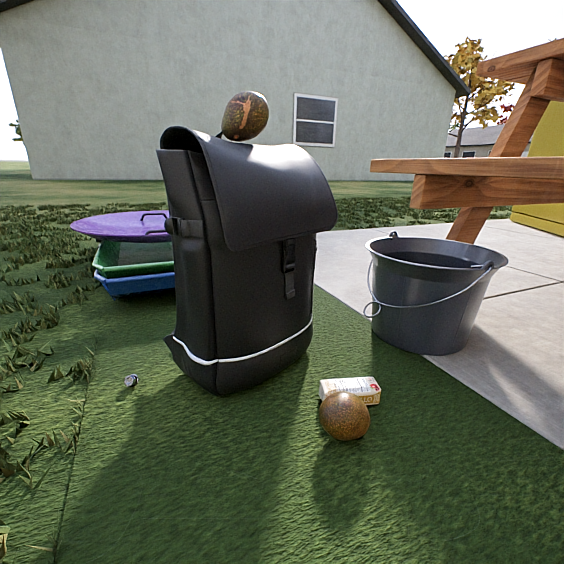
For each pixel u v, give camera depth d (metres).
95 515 0.395
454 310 0.692
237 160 0.471
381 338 0.809
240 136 0.555
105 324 0.859
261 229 0.491
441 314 0.696
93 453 0.479
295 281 0.600
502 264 0.665
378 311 0.761
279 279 0.564
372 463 0.473
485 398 0.613
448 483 0.445
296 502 0.415
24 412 0.537
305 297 0.646
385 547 0.368
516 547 0.371
